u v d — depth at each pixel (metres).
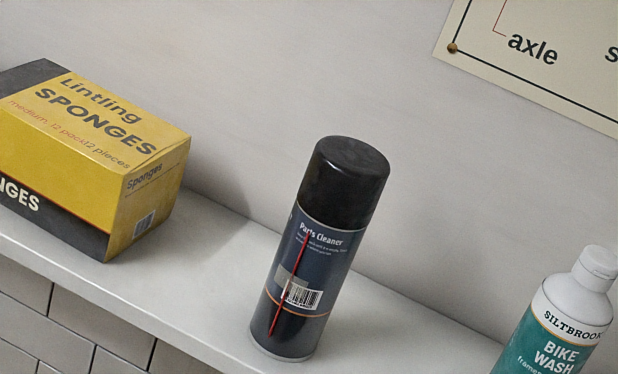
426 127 0.832
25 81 0.834
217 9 0.858
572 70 0.760
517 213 0.834
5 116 0.781
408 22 0.797
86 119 0.811
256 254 0.891
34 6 0.931
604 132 0.772
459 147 0.828
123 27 0.903
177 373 1.062
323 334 0.818
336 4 0.814
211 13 0.862
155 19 0.886
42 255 0.785
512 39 0.768
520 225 0.838
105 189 0.764
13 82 0.825
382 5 0.799
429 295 0.905
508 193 0.829
